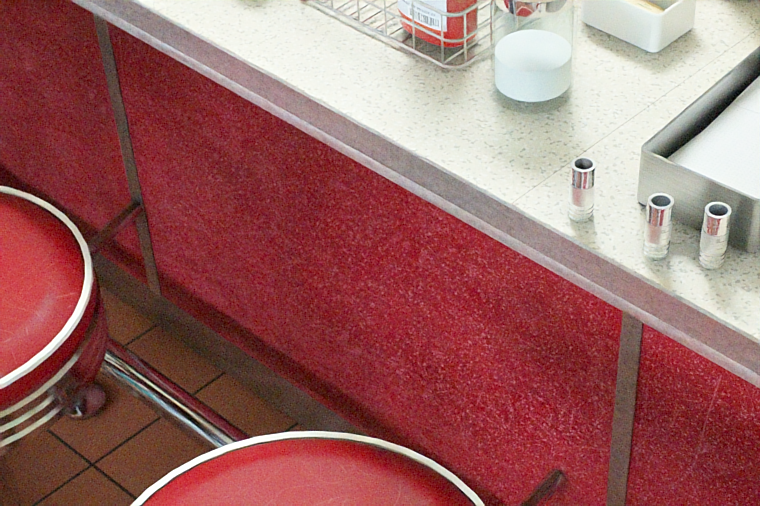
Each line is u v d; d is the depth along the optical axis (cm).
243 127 198.5
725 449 167.2
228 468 148.6
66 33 216.9
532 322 178.7
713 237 127.4
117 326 255.0
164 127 212.5
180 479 148.7
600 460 184.7
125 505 229.1
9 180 258.2
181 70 201.2
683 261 130.8
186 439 237.6
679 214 133.5
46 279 167.6
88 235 248.8
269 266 213.8
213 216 216.9
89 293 167.5
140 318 256.1
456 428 203.4
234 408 241.6
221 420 210.9
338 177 189.8
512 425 193.7
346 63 151.8
